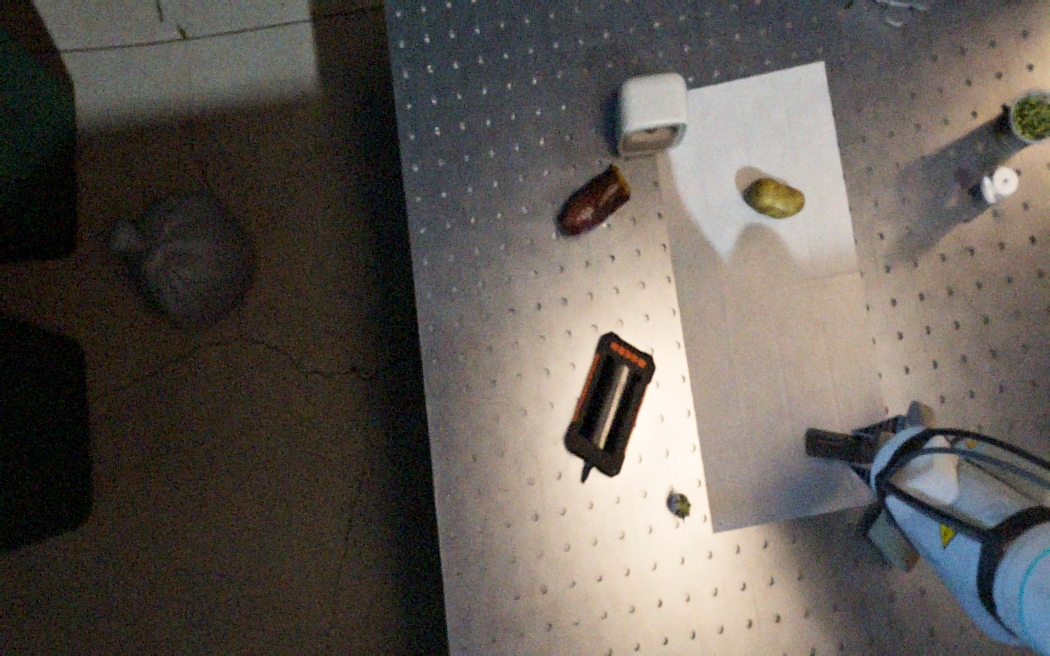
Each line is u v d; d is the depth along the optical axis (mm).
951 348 1262
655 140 1246
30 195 1984
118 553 2098
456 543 1225
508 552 1222
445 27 1337
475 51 1331
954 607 1211
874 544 1216
